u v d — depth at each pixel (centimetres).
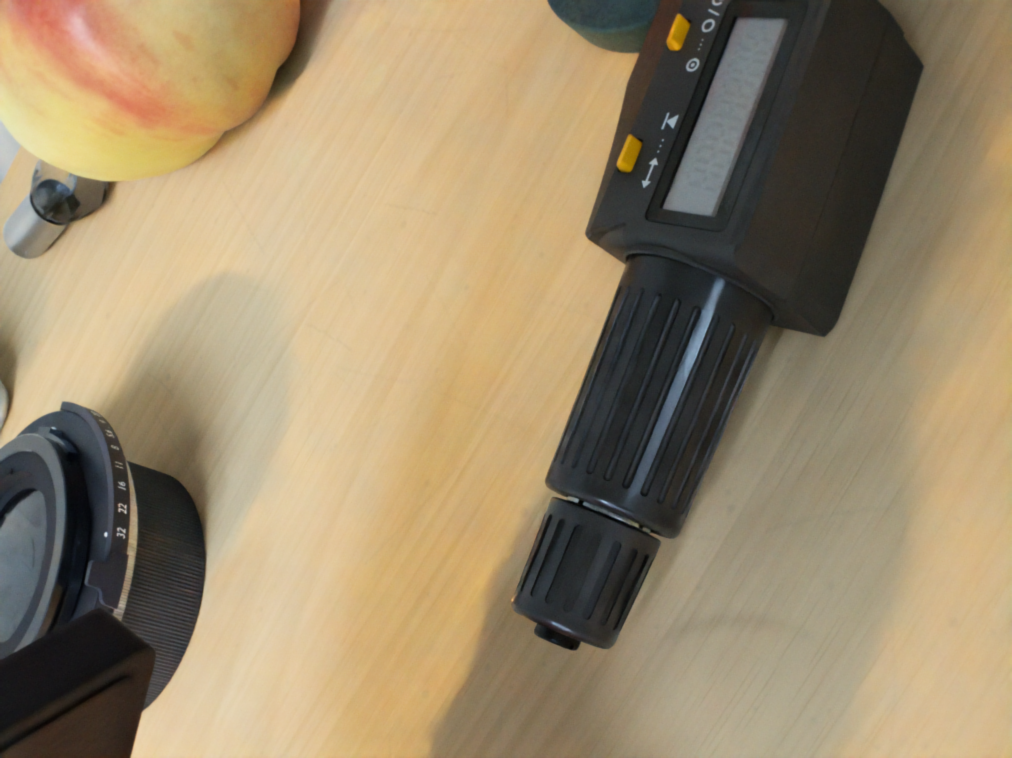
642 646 20.1
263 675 26.2
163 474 30.2
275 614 26.5
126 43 27.5
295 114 31.5
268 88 30.9
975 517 16.7
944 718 16.2
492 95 26.4
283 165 31.1
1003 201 17.6
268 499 27.7
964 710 16.0
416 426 25.1
